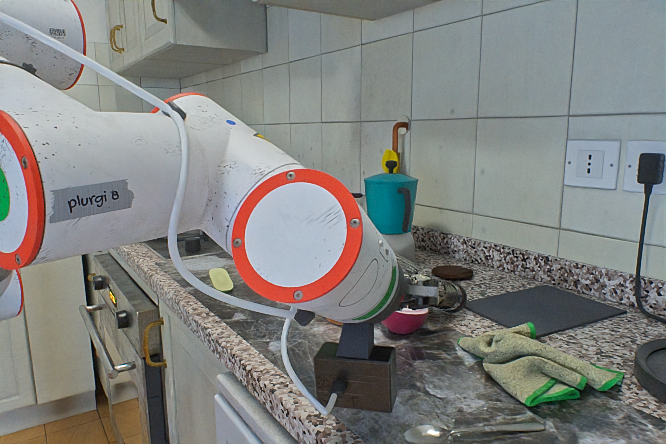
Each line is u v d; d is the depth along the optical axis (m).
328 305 0.295
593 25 0.793
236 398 0.592
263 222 0.287
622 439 0.439
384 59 1.225
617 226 0.796
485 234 1.021
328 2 1.062
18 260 0.238
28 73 0.309
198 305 0.788
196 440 0.914
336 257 0.269
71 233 0.238
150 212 0.273
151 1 1.523
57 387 1.950
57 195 0.225
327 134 1.475
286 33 1.614
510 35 0.922
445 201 1.105
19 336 1.848
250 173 0.307
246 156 0.315
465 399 0.507
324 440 0.444
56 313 1.908
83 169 0.236
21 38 0.523
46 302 1.883
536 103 0.893
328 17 1.407
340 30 1.366
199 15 1.582
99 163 0.243
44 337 1.897
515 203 0.953
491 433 0.449
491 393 0.518
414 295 0.468
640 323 0.707
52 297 1.892
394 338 0.657
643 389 0.526
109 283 1.300
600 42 0.787
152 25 1.703
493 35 0.953
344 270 0.266
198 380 0.859
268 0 1.043
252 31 1.690
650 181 0.719
